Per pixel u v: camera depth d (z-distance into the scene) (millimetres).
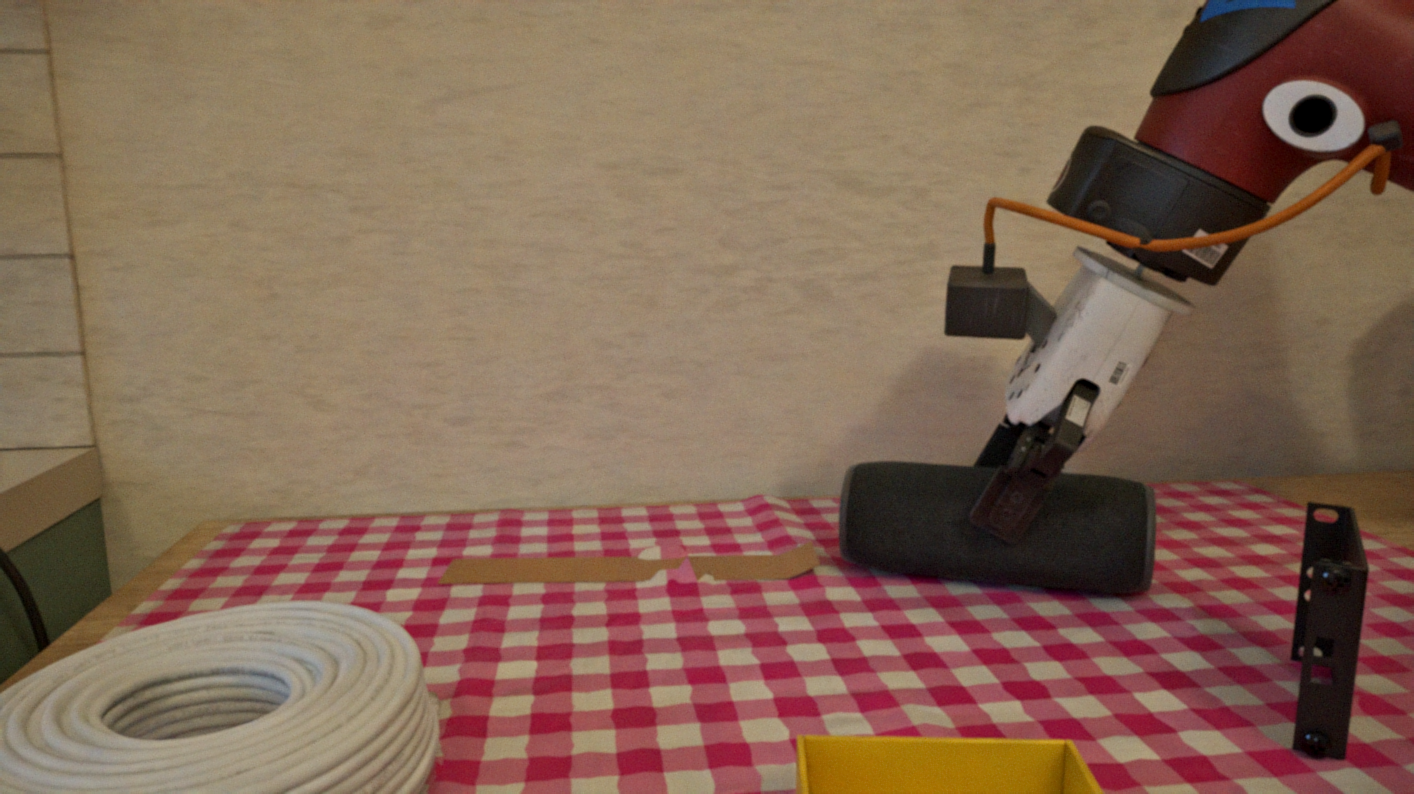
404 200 784
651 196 808
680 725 468
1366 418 931
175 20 740
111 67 740
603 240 810
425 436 819
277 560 695
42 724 358
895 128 824
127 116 747
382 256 789
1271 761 433
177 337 780
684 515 796
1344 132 479
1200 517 783
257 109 758
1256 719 469
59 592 725
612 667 528
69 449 774
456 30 767
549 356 821
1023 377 593
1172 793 410
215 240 771
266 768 333
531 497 840
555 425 831
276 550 716
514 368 819
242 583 651
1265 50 490
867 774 399
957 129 831
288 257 780
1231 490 859
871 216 835
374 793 359
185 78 748
